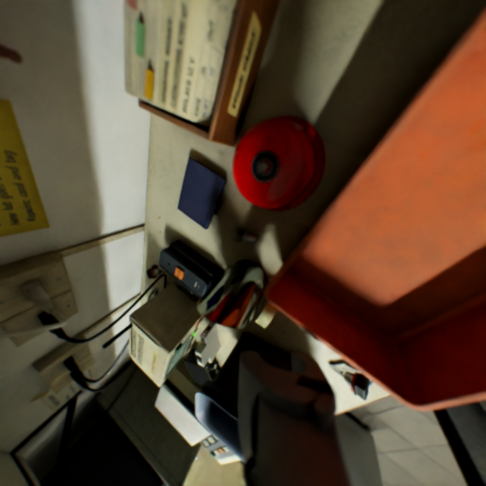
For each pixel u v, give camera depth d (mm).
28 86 176
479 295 171
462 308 180
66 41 181
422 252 180
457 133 142
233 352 317
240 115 207
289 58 177
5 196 200
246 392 169
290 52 175
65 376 420
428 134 149
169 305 369
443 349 176
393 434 1251
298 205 225
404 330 215
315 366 179
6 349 294
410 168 162
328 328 208
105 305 450
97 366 576
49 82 186
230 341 410
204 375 452
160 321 335
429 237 173
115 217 340
